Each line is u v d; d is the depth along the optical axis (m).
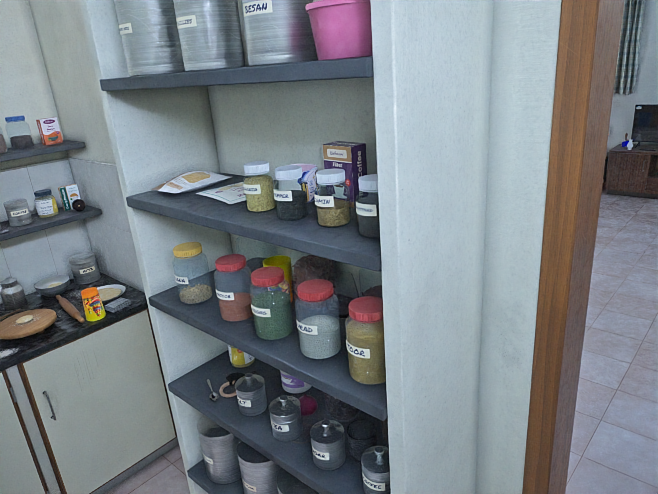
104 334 2.145
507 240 1.045
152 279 1.538
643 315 3.409
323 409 1.465
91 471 2.216
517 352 1.113
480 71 0.925
